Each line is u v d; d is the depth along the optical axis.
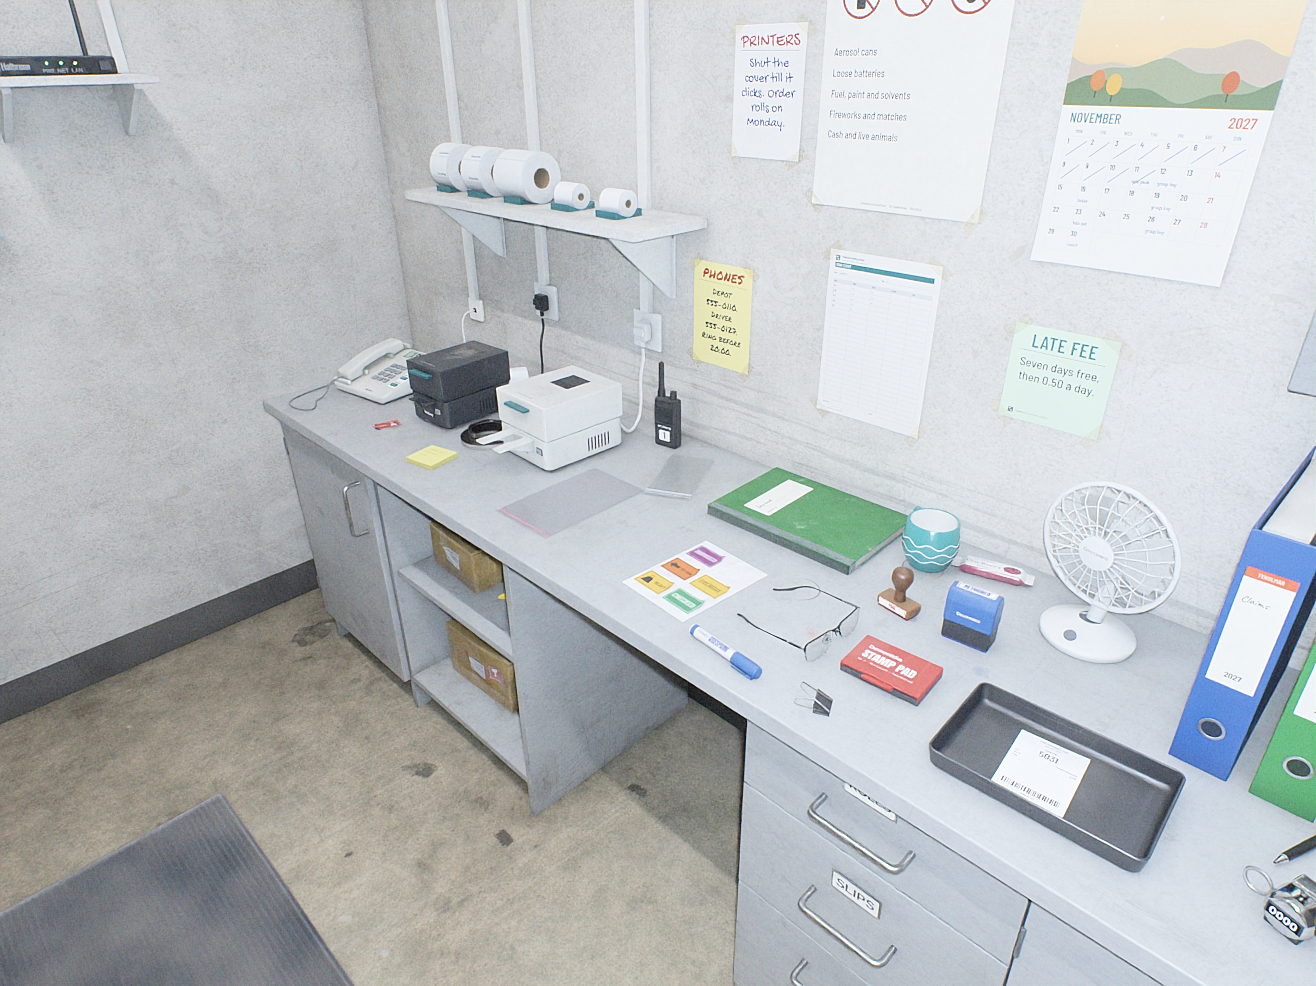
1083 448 1.245
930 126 1.244
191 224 2.090
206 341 2.203
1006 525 1.378
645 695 2.023
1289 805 0.920
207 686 2.265
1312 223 0.969
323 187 2.290
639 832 1.821
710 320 1.694
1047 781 0.960
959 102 1.203
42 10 1.761
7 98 1.657
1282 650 0.879
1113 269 1.131
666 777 1.959
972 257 1.267
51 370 1.978
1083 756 0.996
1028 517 1.345
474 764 2.002
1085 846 0.878
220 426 2.300
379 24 2.181
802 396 1.593
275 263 2.265
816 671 1.144
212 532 2.379
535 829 1.831
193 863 1.758
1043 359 1.241
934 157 1.255
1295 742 0.894
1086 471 1.253
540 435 1.663
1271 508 0.900
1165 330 1.114
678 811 1.870
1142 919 0.812
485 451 1.798
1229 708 0.931
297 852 1.786
